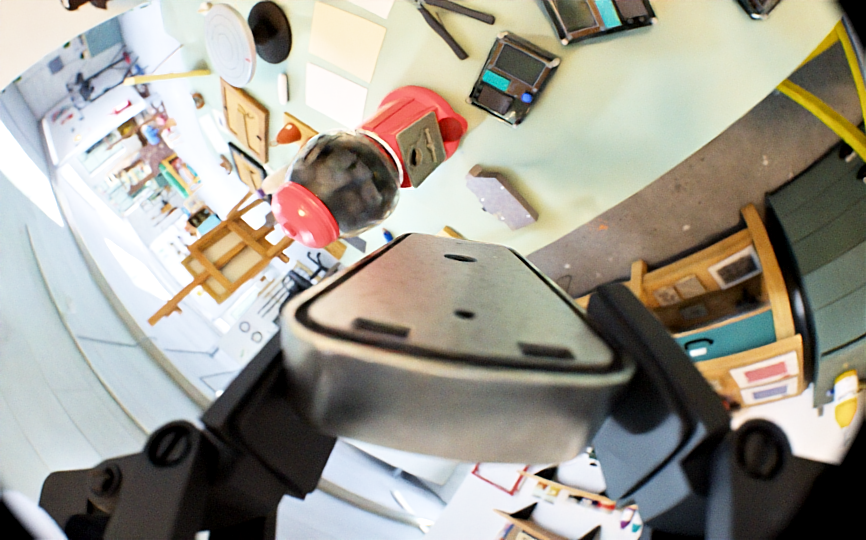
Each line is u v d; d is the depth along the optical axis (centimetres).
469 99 32.1
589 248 140.3
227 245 151.7
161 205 729.5
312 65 43.7
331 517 147.6
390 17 30.7
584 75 24.4
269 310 448.2
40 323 71.9
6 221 70.7
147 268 502.3
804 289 29.7
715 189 74.6
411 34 31.5
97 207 412.7
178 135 406.9
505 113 31.5
